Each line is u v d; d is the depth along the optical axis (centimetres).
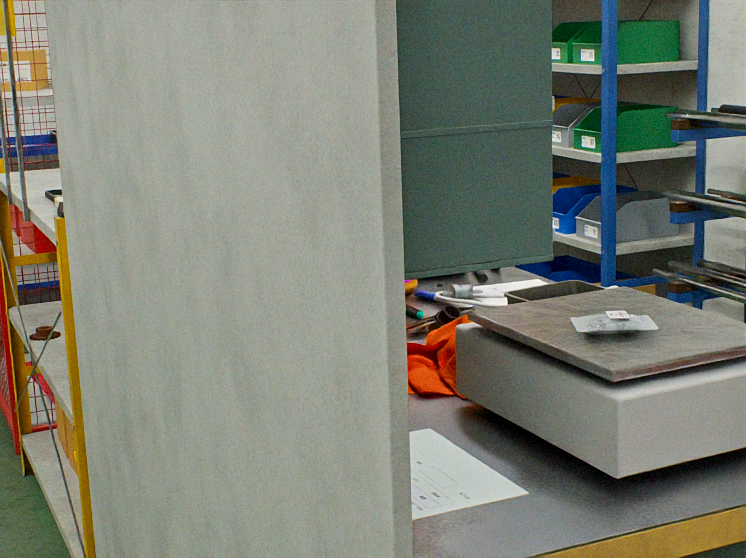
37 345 319.8
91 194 208.0
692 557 112.3
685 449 118.3
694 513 110.6
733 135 417.3
